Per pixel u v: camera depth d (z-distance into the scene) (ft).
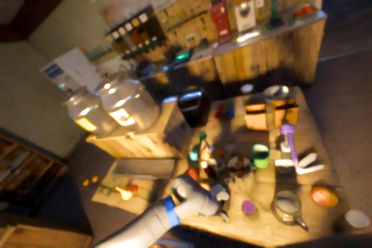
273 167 2.364
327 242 0.321
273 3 5.648
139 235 0.993
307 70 6.113
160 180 3.148
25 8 8.706
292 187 2.082
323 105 5.828
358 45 7.116
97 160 10.236
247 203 1.712
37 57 11.255
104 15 8.121
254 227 1.968
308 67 6.015
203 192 1.187
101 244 0.970
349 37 7.742
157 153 3.338
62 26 9.301
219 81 7.557
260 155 2.541
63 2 8.163
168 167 3.183
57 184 10.374
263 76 6.801
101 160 10.019
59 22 9.138
